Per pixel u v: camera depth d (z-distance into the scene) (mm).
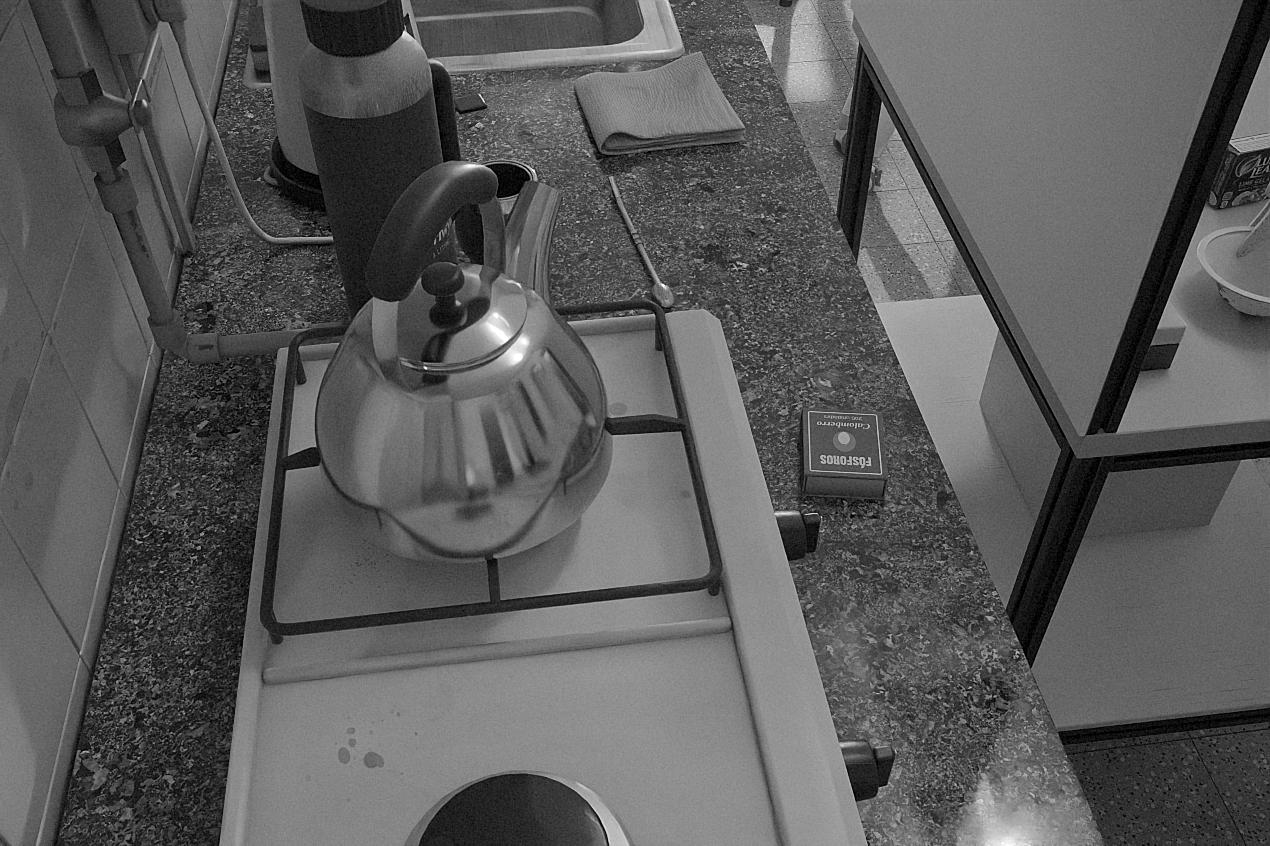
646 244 1103
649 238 1110
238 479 901
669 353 829
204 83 1279
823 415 912
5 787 666
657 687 679
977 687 768
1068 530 1216
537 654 696
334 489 692
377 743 656
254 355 1000
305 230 1123
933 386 1916
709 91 1268
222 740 746
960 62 1294
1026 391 1699
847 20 3281
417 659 687
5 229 738
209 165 1203
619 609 718
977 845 694
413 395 641
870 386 967
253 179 1184
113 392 903
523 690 679
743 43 1371
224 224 1131
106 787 724
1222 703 1504
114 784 726
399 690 680
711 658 693
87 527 825
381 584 733
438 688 680
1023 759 732
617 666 689
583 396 688
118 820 709
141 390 973
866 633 798
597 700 674
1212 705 1502
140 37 936
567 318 1030
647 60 1345
